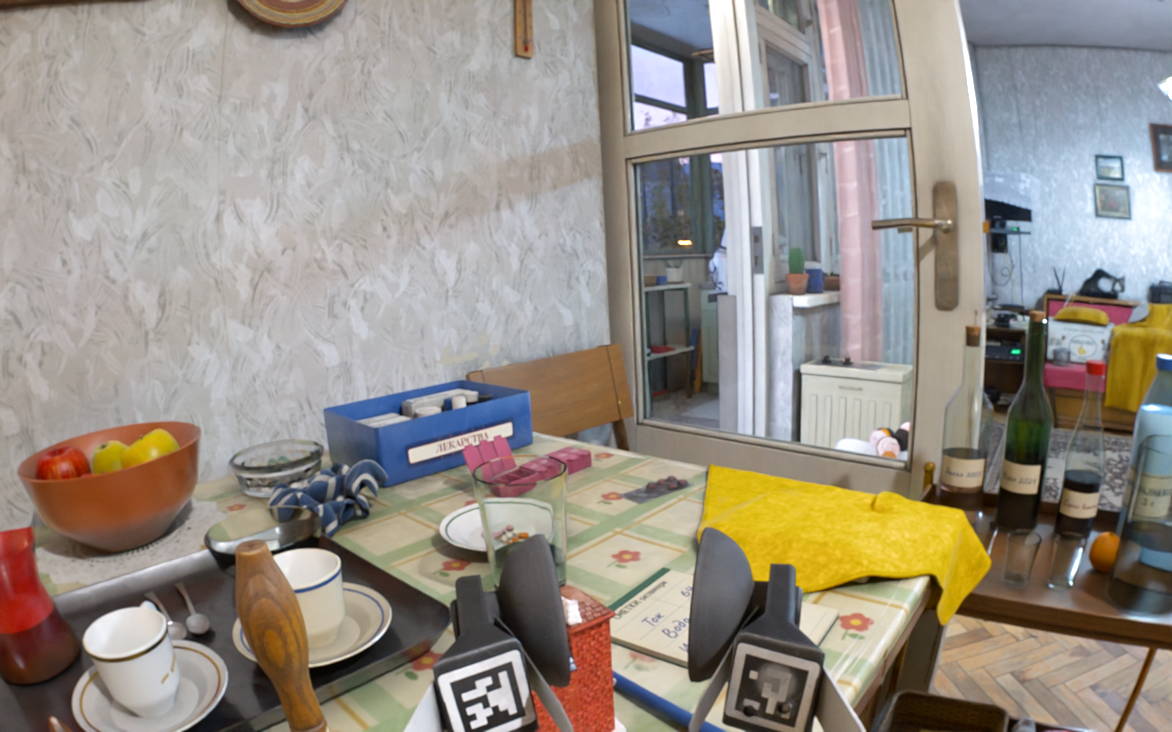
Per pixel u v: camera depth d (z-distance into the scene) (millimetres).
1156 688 988
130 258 685
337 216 926
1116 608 523
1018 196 3399
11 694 262
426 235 1057
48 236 583
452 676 115
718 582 139
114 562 494
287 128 836
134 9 600
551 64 1217
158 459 507
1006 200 3445
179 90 692
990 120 3714
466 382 991
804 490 653
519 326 1237
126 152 652
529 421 887
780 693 116
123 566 489
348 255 951
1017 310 3694
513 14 1124
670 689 358
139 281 700
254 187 813
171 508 538
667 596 461
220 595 458
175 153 709
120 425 696
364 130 937
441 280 1091
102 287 658
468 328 1147
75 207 608
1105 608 530
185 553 532
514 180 1186
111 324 675
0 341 545
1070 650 1265
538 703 276
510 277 1207
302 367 912
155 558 514
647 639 405
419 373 1078
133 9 599
